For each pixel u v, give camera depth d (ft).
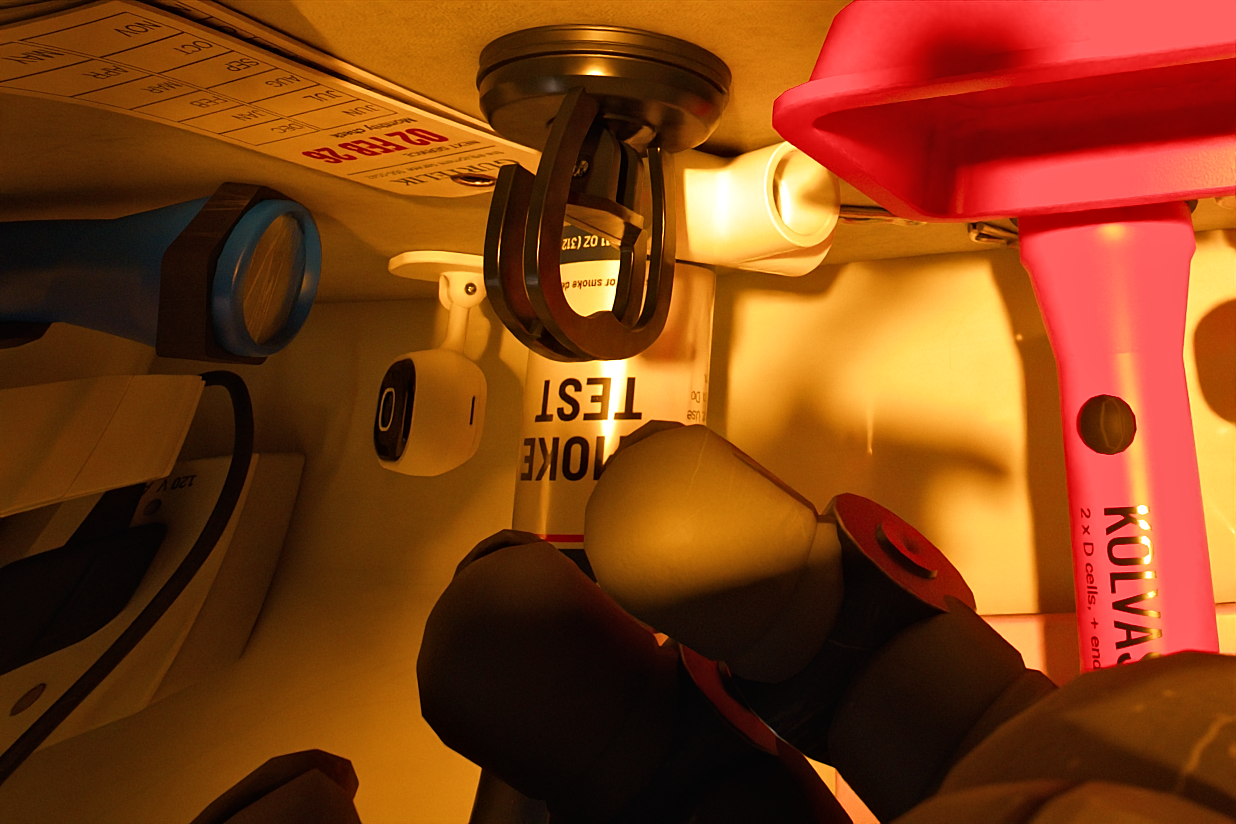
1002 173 0.850
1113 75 0.783
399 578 1.426
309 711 1.373
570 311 0.613
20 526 1.586
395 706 1.350
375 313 1.632
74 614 1.329
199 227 0.912
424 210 1.097
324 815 0.205
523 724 0.211
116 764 1.408
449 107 0.803
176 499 1.437
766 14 0.672
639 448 0.227
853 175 0.706
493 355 1.561
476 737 0.210
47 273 0.913
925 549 0.250
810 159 0.944
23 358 1.126
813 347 1.472
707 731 0.225
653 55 0.680
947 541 1.323
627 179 0.726
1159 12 0.550
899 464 1.378
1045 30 0.562
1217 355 1.363
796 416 1.433
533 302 0.585
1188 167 0.816
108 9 0.580
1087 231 1.000
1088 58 0.526
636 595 0.209
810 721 0.214
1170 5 0.551
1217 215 1.341
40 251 0.921
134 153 0.878
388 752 1.329
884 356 1.447
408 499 1.479
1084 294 0.993
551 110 0.687
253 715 1.389
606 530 0.212
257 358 0.974
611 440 1.020
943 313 1.458
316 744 1.354
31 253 0.920
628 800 0.219
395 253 1.297
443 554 1.431
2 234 0.934
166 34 0.617
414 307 1.624
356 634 1.403
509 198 0.600
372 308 1.637
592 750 0.216
